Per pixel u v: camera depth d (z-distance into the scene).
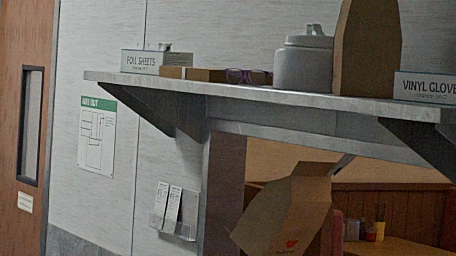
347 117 2.986
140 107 3.836
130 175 4.189
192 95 3.675
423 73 2.363
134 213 4.142
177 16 3.906
